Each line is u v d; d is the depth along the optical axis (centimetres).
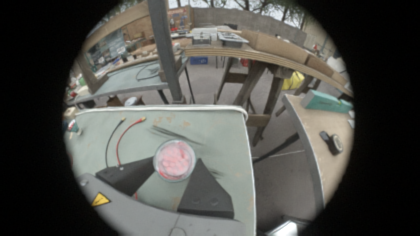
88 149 13.5
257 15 354.2
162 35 10.6
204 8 354.1
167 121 19.2
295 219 32.0
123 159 13.7
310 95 15.1
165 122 19.1
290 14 308.3
